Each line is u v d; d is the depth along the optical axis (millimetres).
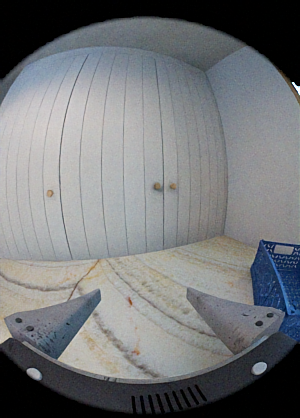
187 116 579
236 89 388
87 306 70
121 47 271
